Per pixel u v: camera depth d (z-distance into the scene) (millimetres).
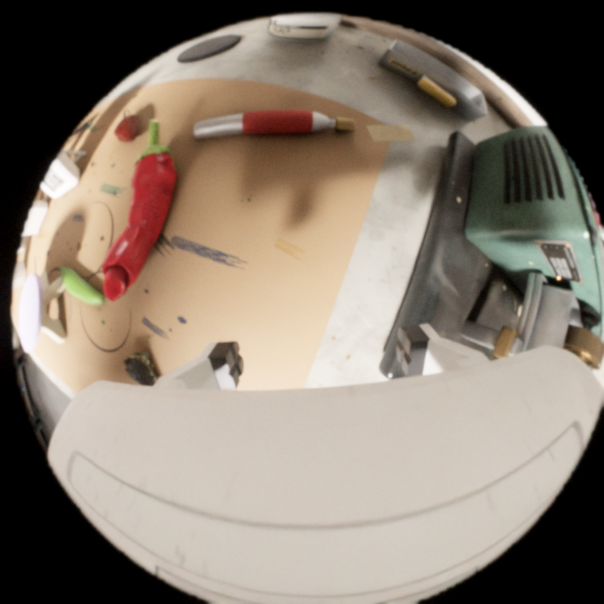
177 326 167
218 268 165
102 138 106
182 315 166
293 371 191
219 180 151
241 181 155
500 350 130
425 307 169
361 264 184
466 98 129
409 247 189
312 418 50
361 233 179
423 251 175
